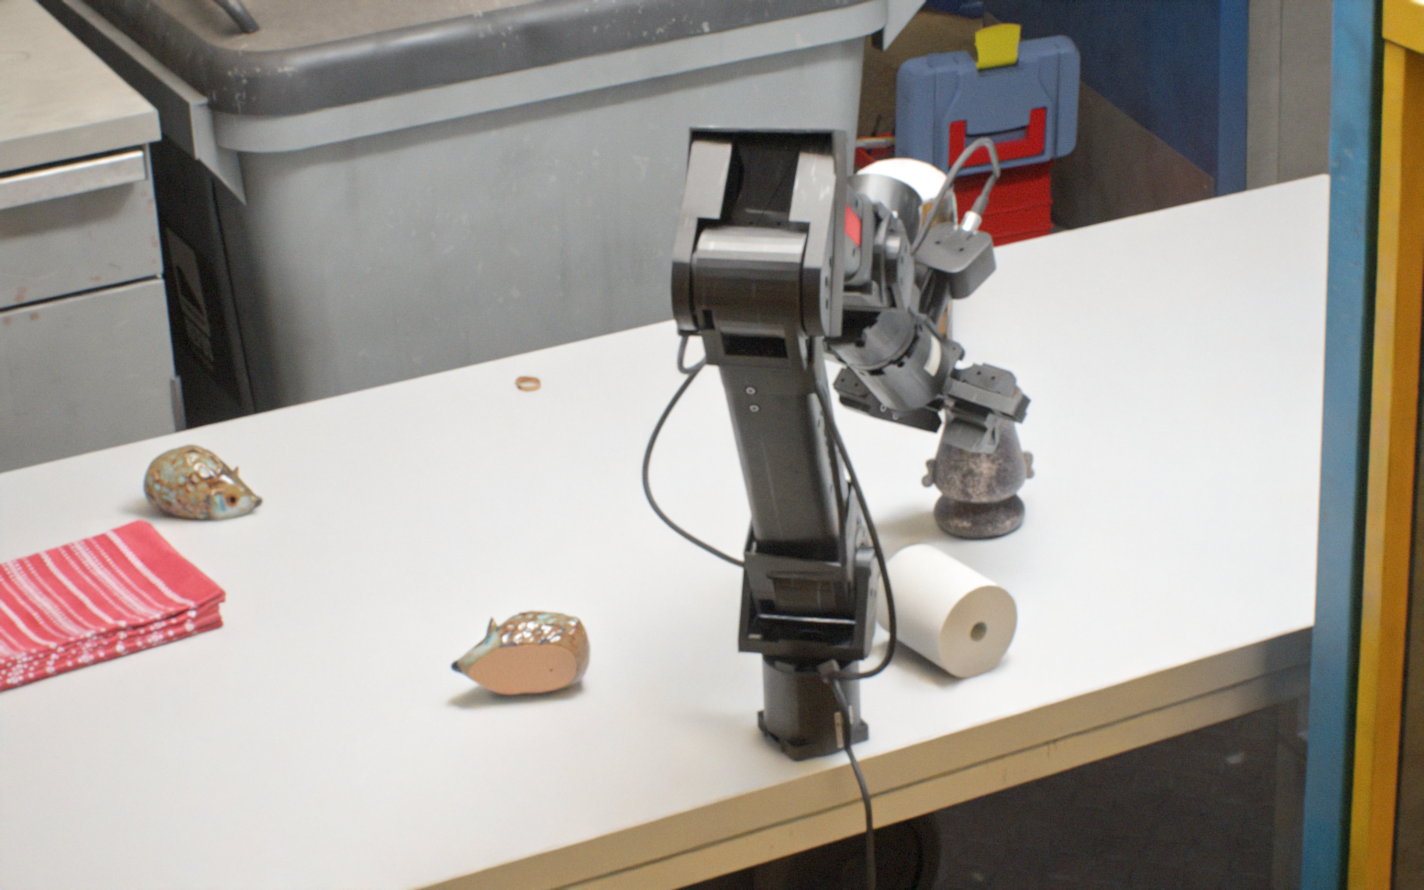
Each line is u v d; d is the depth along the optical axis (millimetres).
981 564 2176
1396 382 1826
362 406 2476
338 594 2176
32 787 1946
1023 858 3271
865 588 1920
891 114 5530
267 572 2212
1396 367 1822
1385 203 1792
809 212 1728
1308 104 4708
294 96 2494
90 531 2286
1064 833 3312
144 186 2507
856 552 1923
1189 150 4424
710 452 2367
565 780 1930
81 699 2050
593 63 2613
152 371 2566
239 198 2565
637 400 2463
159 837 1885
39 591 2175
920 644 2022
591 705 2016
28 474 2384
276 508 2309
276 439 2424
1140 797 3372
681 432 2403
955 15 6070
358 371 2643
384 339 2642
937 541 2212
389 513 2293
